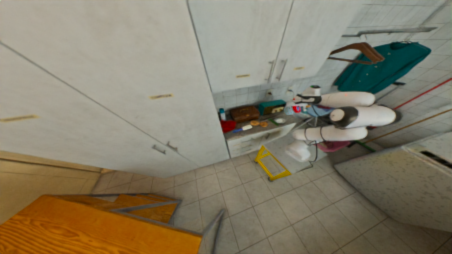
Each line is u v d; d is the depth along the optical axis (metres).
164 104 0.502
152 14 0.276
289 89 1.336
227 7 0.396
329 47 0.683
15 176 0.945
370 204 1.186
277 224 1.090
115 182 1.477
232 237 1.032
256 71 0.659
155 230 0.486
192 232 0.498
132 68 0.354
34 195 0.996
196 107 0.579
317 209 1.170
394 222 1.069
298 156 0.889
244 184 1.395
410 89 1.342
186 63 0.392
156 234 0.476
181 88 0.464
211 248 0.983
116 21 0.267
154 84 0.416
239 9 0.410
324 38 0.621
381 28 1.026
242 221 1.118
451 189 0.708
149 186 1.420
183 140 0.803
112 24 0.269
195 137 0.822
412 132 1.448
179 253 0.431
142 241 0.461
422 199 0.836
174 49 0.348
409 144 0.897
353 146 1.787
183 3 0.277
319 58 0.731
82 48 0.286
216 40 0.467
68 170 1.267
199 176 1.497
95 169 1.559
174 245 0.448
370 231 1.028
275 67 0.679
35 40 0.253
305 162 0.876
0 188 0.866
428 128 1.330
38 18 0.232
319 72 1.262
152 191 1.372
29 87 0.315
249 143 1.322
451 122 1.189
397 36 1.180
